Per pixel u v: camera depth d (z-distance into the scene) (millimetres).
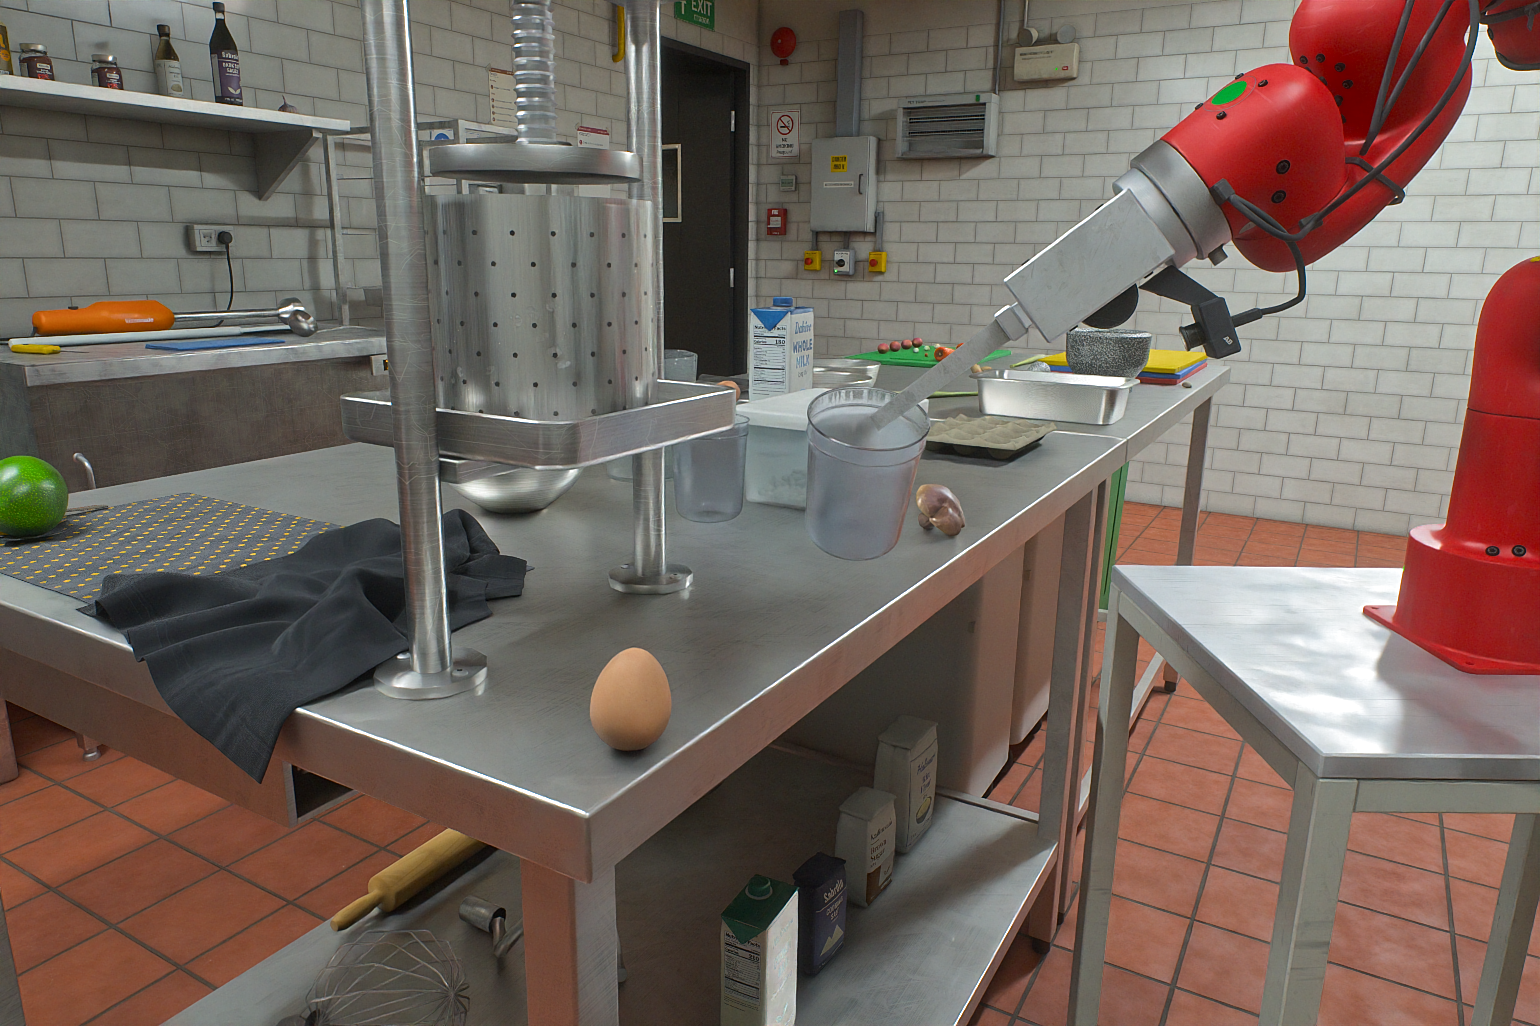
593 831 499
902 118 4994
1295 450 4513
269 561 868
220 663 657
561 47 4168
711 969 1354
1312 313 4373
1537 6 630
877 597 811
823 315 5544
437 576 624
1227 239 623
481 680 641
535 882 555
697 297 5713
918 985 1330
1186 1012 1596
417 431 598
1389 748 597
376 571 715
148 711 896
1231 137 591
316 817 2102
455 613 755
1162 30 4443
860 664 761
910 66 5030
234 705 620
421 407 597
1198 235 611
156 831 2044
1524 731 621
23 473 916
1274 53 4251
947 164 5036
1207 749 2451
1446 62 598
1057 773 1637
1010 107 4830
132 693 696
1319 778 594
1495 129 3937
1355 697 665
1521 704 659
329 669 635
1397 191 618
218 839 2019
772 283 5663
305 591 767
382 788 573
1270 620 805
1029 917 1820
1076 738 1704
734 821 1706
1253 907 1857
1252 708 673
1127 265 599
